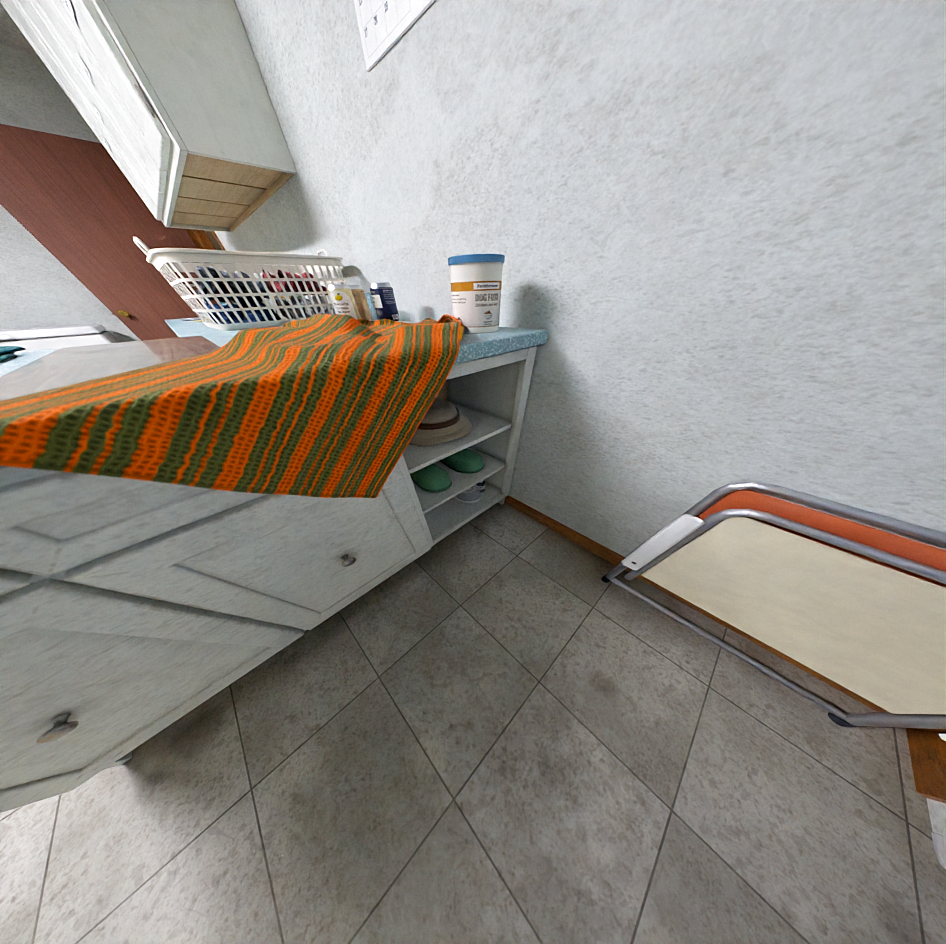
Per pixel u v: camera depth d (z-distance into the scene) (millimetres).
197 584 372
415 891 424
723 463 496
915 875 422
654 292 413
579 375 583
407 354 367
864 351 317
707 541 554
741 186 305
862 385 333
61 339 1733
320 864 447
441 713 604
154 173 851
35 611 268
